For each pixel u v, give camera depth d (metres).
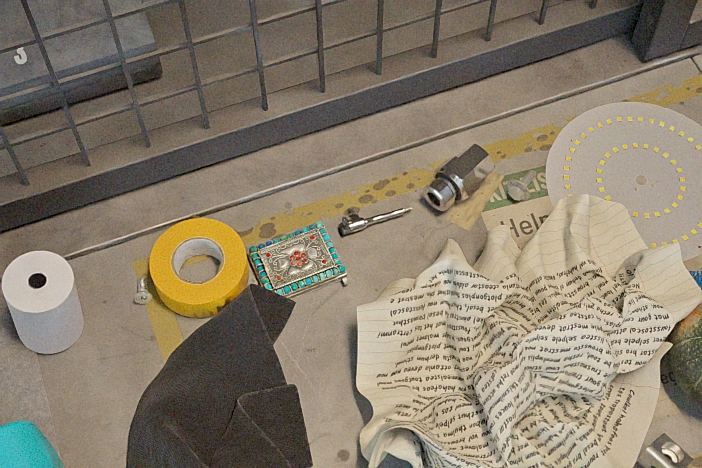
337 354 0.692
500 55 0.765
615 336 0.654
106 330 0.701
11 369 0.685
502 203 0.743
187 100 0.786
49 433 0.665
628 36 0.804
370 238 0.732
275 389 0.676
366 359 0.668
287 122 0.739
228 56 0.805
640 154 0.761
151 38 0.755
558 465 0.652
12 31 0.736
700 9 0.773
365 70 0.748
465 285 0.664
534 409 0.656
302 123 0.746
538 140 0.767
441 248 0.728
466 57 0.754
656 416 0.670
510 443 0.606
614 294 0.688
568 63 0.793
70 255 0.721
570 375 0.639
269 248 0.716
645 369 0.664
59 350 0.690
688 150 0.762
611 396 0.672
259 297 0.703
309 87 0.742
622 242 0.721
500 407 0.610
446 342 0.687
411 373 0.682
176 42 0.811
